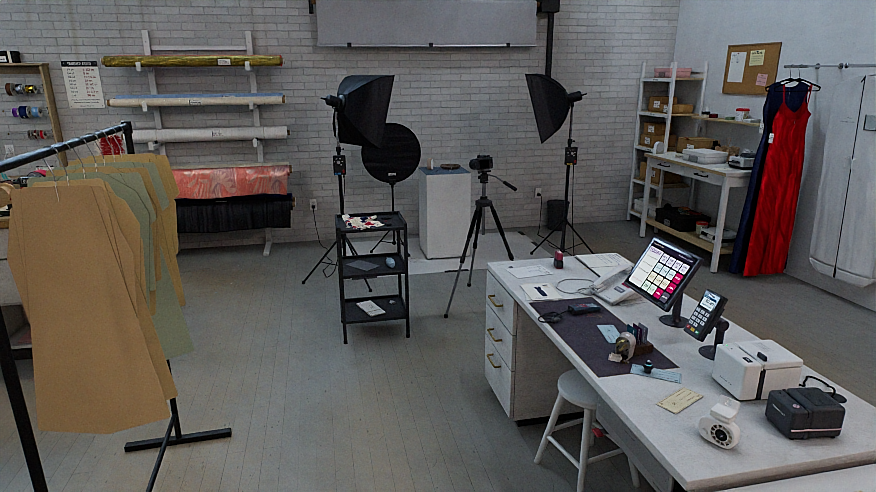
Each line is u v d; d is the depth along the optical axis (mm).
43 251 1622
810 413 1506
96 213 1617
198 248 5754
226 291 4616
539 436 2756
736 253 4736
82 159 2078
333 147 5763
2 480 2485
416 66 5701
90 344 1724
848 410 1664
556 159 6308
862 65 3807
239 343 3727
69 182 1664
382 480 2467
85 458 2623
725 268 5059
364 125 4371
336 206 5947
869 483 1413
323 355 3560
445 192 5181
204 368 3415
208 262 5326
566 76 6055
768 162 4451
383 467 2548
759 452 1485
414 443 2711
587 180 6462
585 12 5897
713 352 1988
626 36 6064
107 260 1660
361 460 2595
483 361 3472
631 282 2284
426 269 5089
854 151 4003
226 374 3345
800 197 4721
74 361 1731
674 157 5479
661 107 5982
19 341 3478
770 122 4437
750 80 5158
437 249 5328
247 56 5035
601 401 1814
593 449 2658
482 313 4159
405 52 5639
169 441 2699
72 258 1641
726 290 4556
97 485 2451
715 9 5555
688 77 5863
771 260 4738
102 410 1793
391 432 2795
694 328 1941
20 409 1281
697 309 1958
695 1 5834
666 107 5880
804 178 4669
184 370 3394
